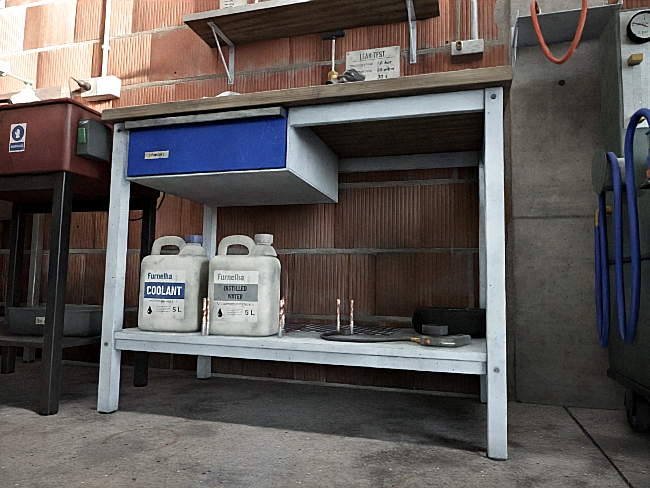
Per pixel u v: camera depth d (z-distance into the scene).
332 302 1.763
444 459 1.019
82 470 0.920
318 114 1.214
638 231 1.008
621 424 1.309
